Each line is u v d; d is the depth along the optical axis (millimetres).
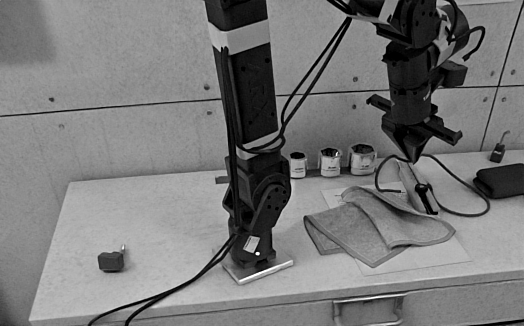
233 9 467
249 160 590
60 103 796
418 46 609
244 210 681
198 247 747
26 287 1049
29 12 703
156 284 687
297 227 785
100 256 685
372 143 936
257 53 510
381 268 711
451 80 709
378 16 580
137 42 750
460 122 931
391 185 873
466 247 748
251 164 594
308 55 804
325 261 724
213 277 698
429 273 705
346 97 865
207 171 909
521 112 934
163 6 721
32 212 927
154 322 677
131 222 793
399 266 714
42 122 813
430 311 751
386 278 697
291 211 817
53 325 651
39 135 827
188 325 692
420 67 644
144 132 854
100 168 888
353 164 884
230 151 572
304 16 760
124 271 707
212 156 905
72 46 739
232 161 582
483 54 843
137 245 750
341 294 692
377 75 844
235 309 686
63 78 769
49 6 701
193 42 763
